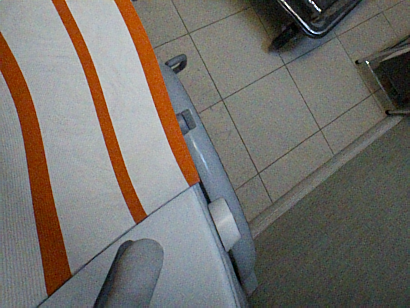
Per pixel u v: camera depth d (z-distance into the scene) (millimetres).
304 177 1279
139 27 332
